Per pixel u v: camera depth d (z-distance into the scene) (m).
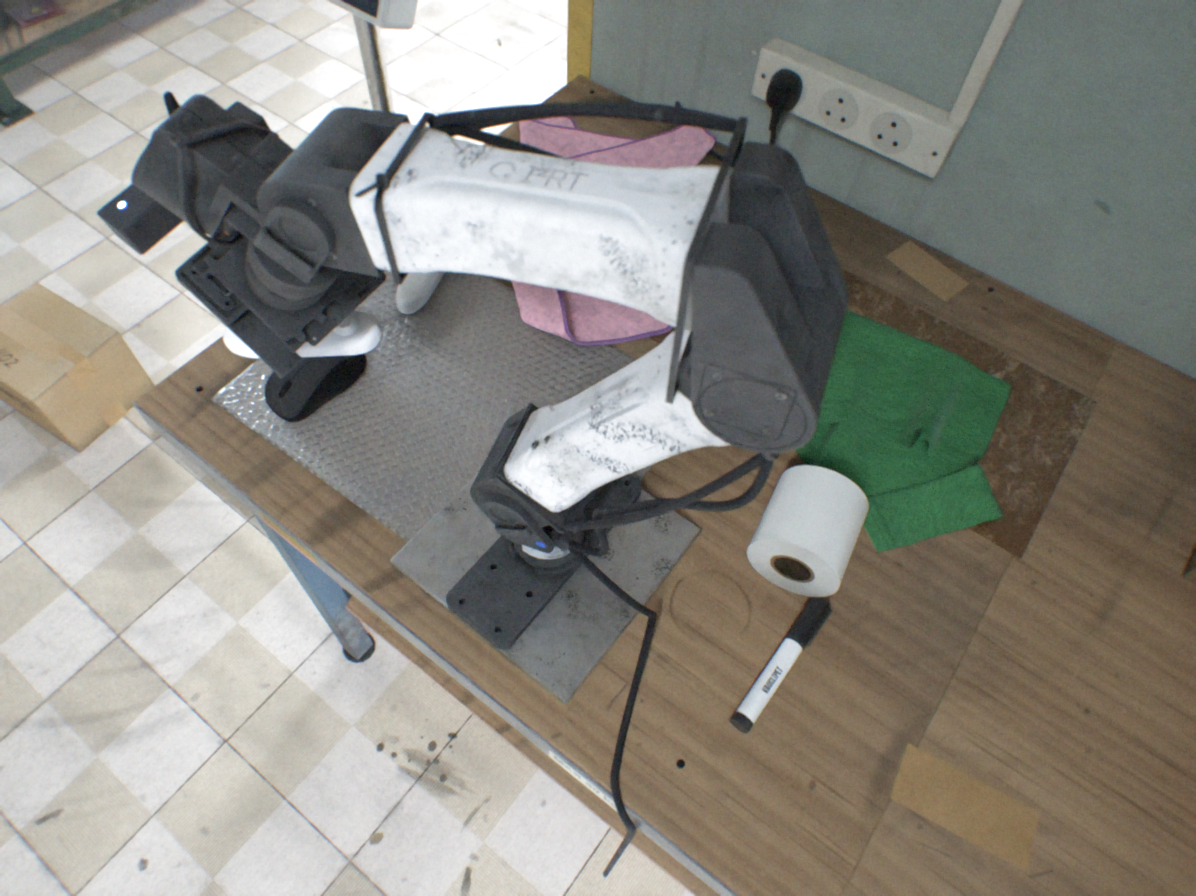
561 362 0.848
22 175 2.139
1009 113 0.818
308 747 1.377
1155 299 0.852
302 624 1.496
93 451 1.680
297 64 2.463
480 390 0.823
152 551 1.562
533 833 1.320
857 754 0.642
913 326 0.896
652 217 0.356
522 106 0.401
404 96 2.394
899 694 0.670
